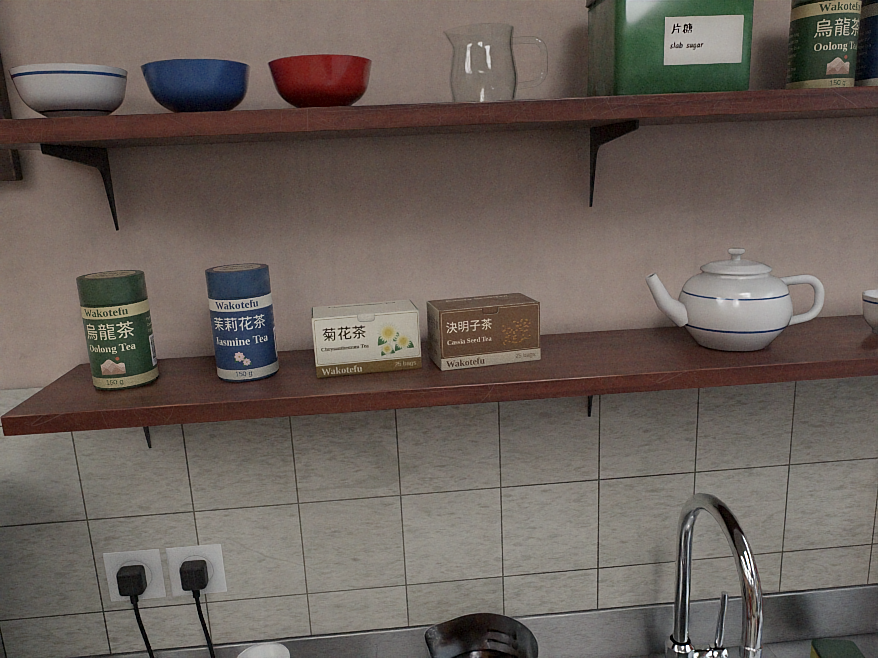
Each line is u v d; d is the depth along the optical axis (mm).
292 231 947
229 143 915
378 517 1046
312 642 1078
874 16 834
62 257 930
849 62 822
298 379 844
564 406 1030
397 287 977
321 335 833
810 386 1056
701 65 779
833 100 756
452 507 1053
